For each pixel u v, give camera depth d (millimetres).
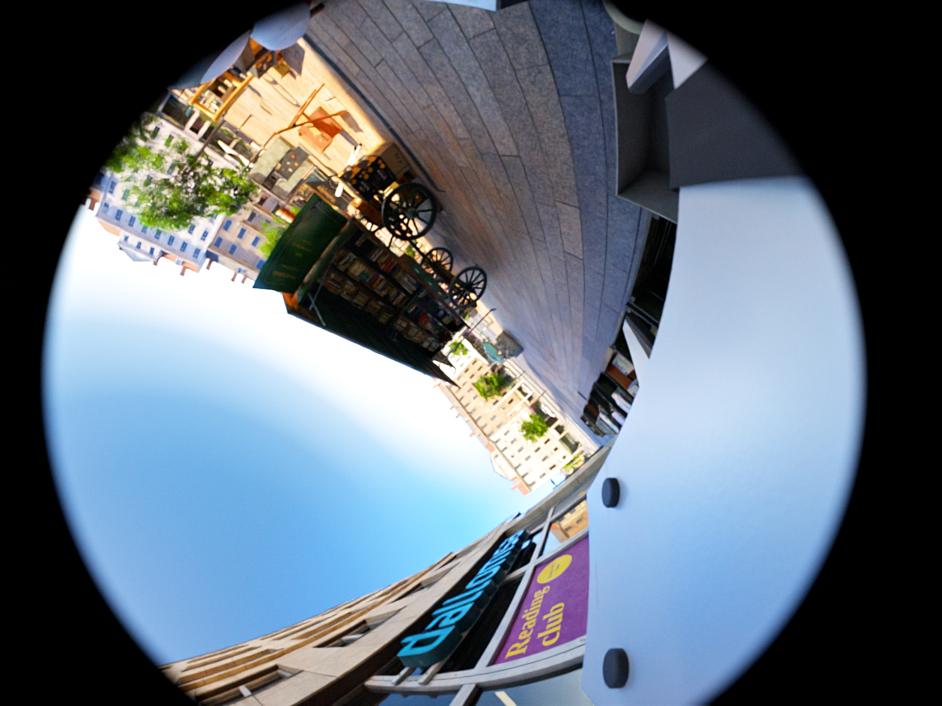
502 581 2344
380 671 1206
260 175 4590
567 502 4161
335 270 2791
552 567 1936
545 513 4750
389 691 895
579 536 2109
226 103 989
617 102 105
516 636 1099
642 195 202
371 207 2611
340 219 2344
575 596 1173
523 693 1503
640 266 507
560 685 1761
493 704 1254
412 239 3002
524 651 881
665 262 605
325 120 1789
